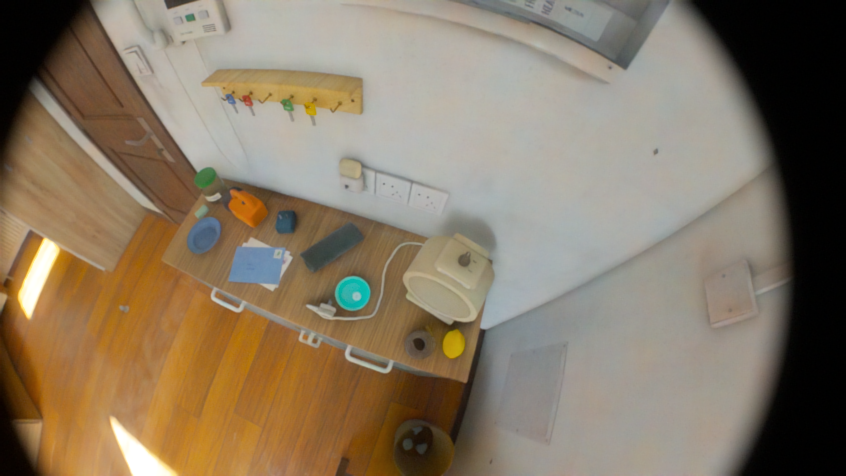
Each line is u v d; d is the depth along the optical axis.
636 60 0.176
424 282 0.536
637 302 0.426
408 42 0.285
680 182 0.269
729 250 0.217
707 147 0.195
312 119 0.429
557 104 0.286
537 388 0.704
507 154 0.404
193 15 0.249
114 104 0.519
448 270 0.469
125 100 0.493
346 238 0.667
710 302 0.232
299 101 0.418
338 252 0.670
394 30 0.273
